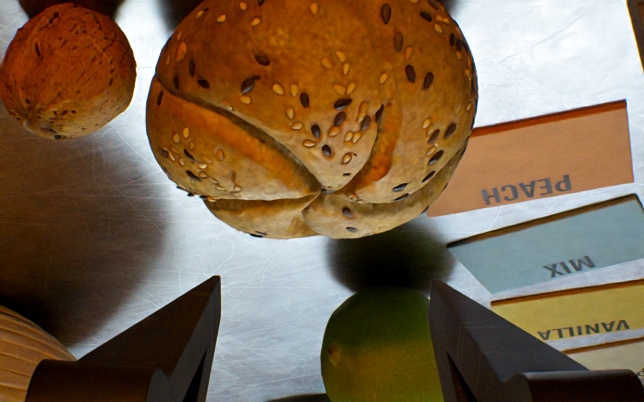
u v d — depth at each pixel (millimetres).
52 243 459
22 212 435
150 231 453
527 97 380
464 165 413
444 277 503
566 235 467
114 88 314
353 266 489
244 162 310
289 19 287
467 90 312
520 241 470
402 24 294
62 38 310
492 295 522
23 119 320
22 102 313
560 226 459
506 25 346
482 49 356
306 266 487
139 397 180
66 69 306
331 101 292
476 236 469
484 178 422
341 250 475
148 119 327
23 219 440
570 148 406
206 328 236
